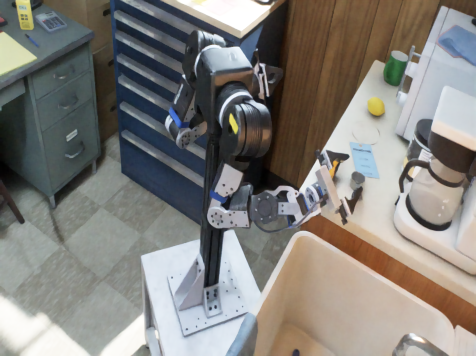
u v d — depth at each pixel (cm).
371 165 142.6
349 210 110.4
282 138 250.6
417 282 122.2
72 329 192.5
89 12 232.1
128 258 221.8
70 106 212.9
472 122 105.0
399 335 125.7
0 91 179.7
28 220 228.9
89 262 216.9
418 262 118.4
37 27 208.2
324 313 137.8
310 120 235.4
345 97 218.6
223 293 155.9
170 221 242.2
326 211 127.9
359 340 134.5
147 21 199.0
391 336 127.4
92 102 232.7
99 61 249.7
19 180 246.7
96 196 246.8
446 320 115.6
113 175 259.8
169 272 159.9
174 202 247.4
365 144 149.9
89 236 227.5
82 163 241.7
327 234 132.3
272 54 216.5
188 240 235.0
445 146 107.3
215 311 149.7
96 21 238.8
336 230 129.7
